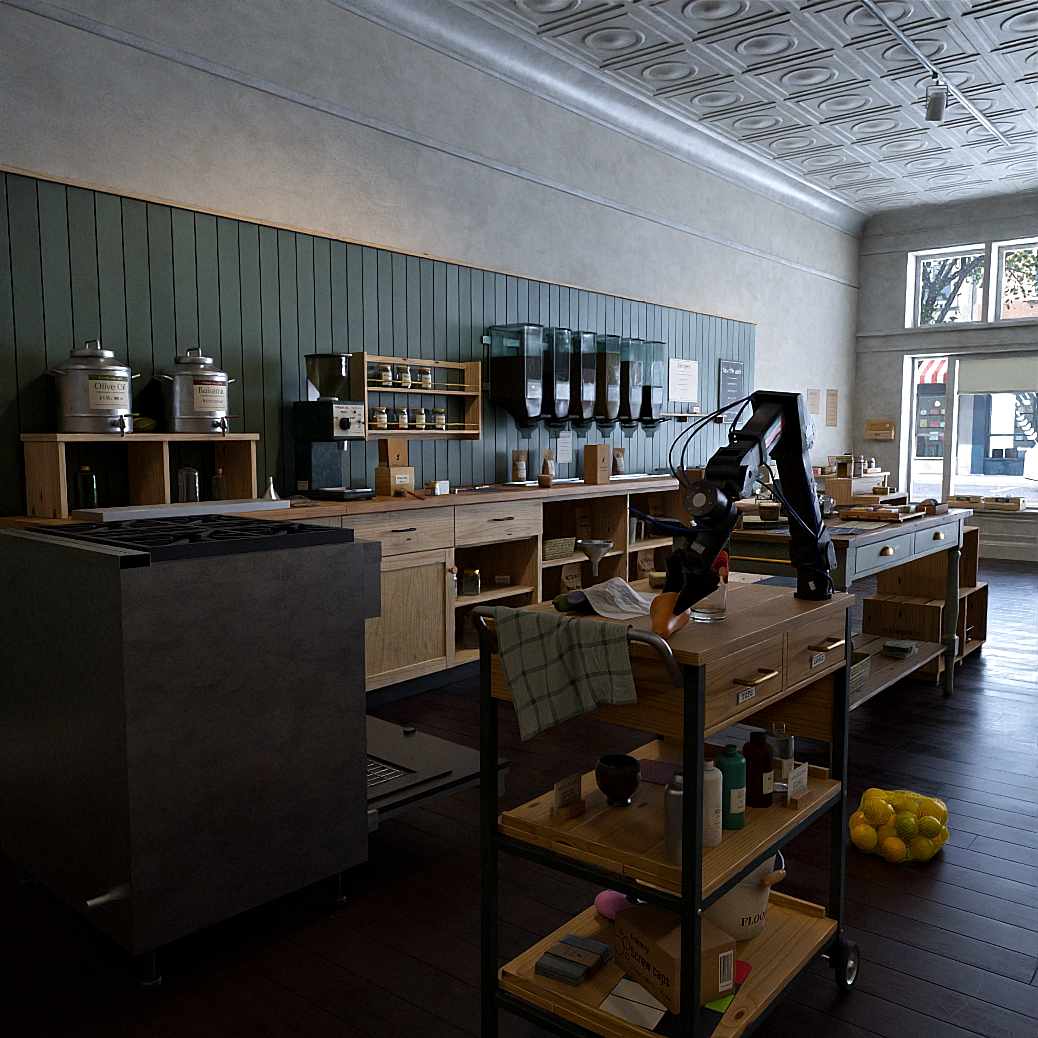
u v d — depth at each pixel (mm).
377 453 4645
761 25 5005
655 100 6114
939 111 5661
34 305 3350
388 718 4001
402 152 4711
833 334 9238
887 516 3679
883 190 8439
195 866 2107
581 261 5936
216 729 2122
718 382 7371
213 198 3912
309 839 2324
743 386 7713
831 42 5229
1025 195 8554
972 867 2639
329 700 2341
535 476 5638
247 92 4010
